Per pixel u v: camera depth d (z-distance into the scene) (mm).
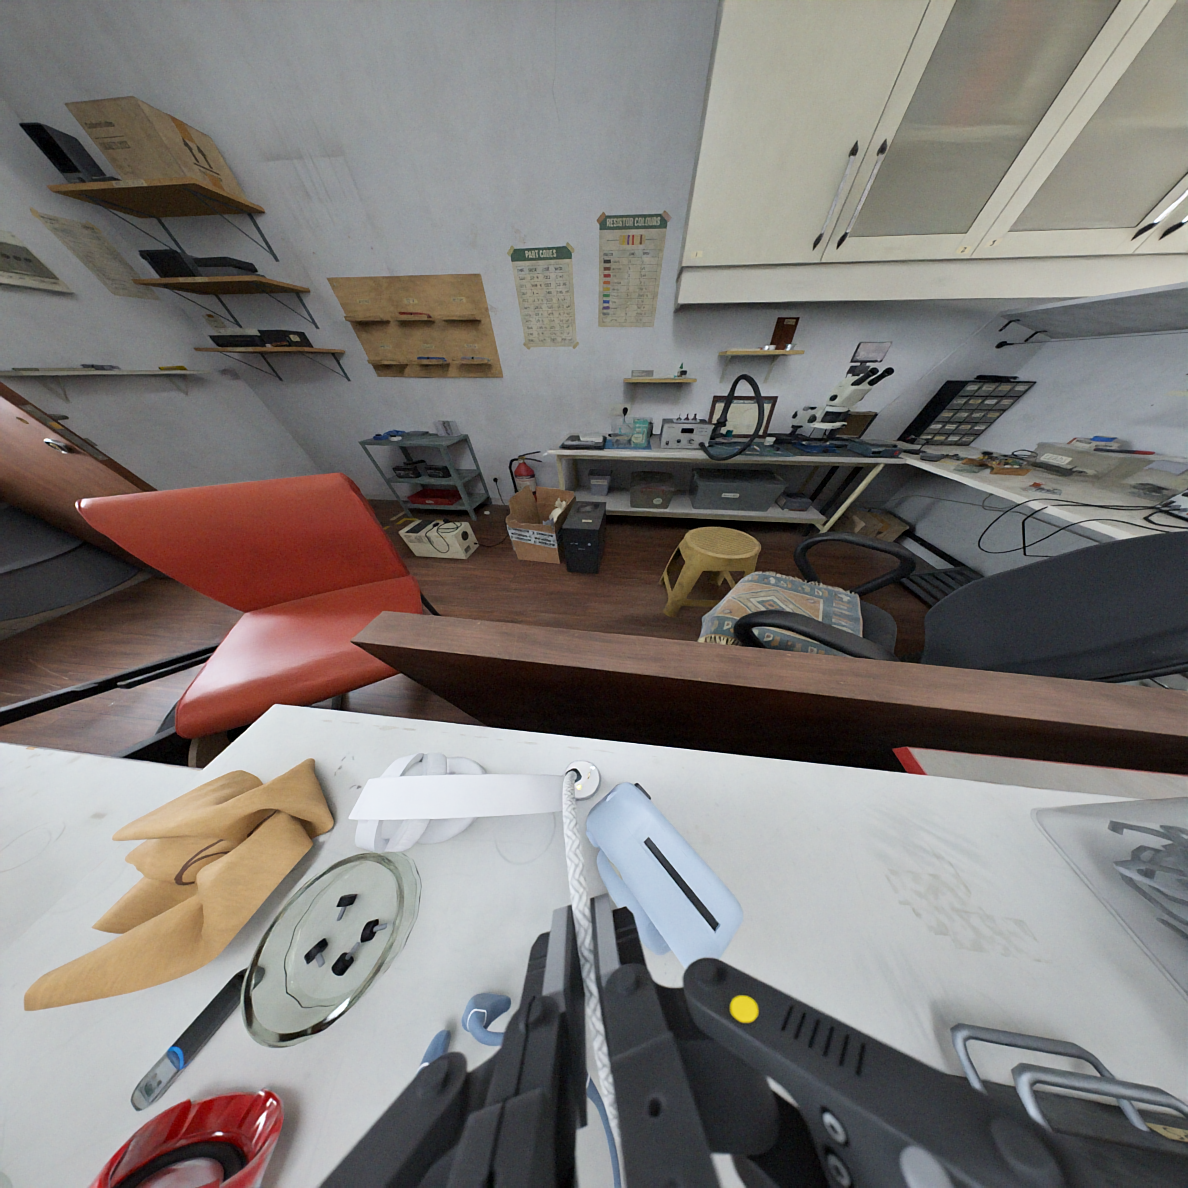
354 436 2193
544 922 229
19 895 251
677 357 1604
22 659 1203
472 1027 174
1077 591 512
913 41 777
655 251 1301
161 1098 173
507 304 1498
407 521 2292
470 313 1533
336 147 1167
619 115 1051
